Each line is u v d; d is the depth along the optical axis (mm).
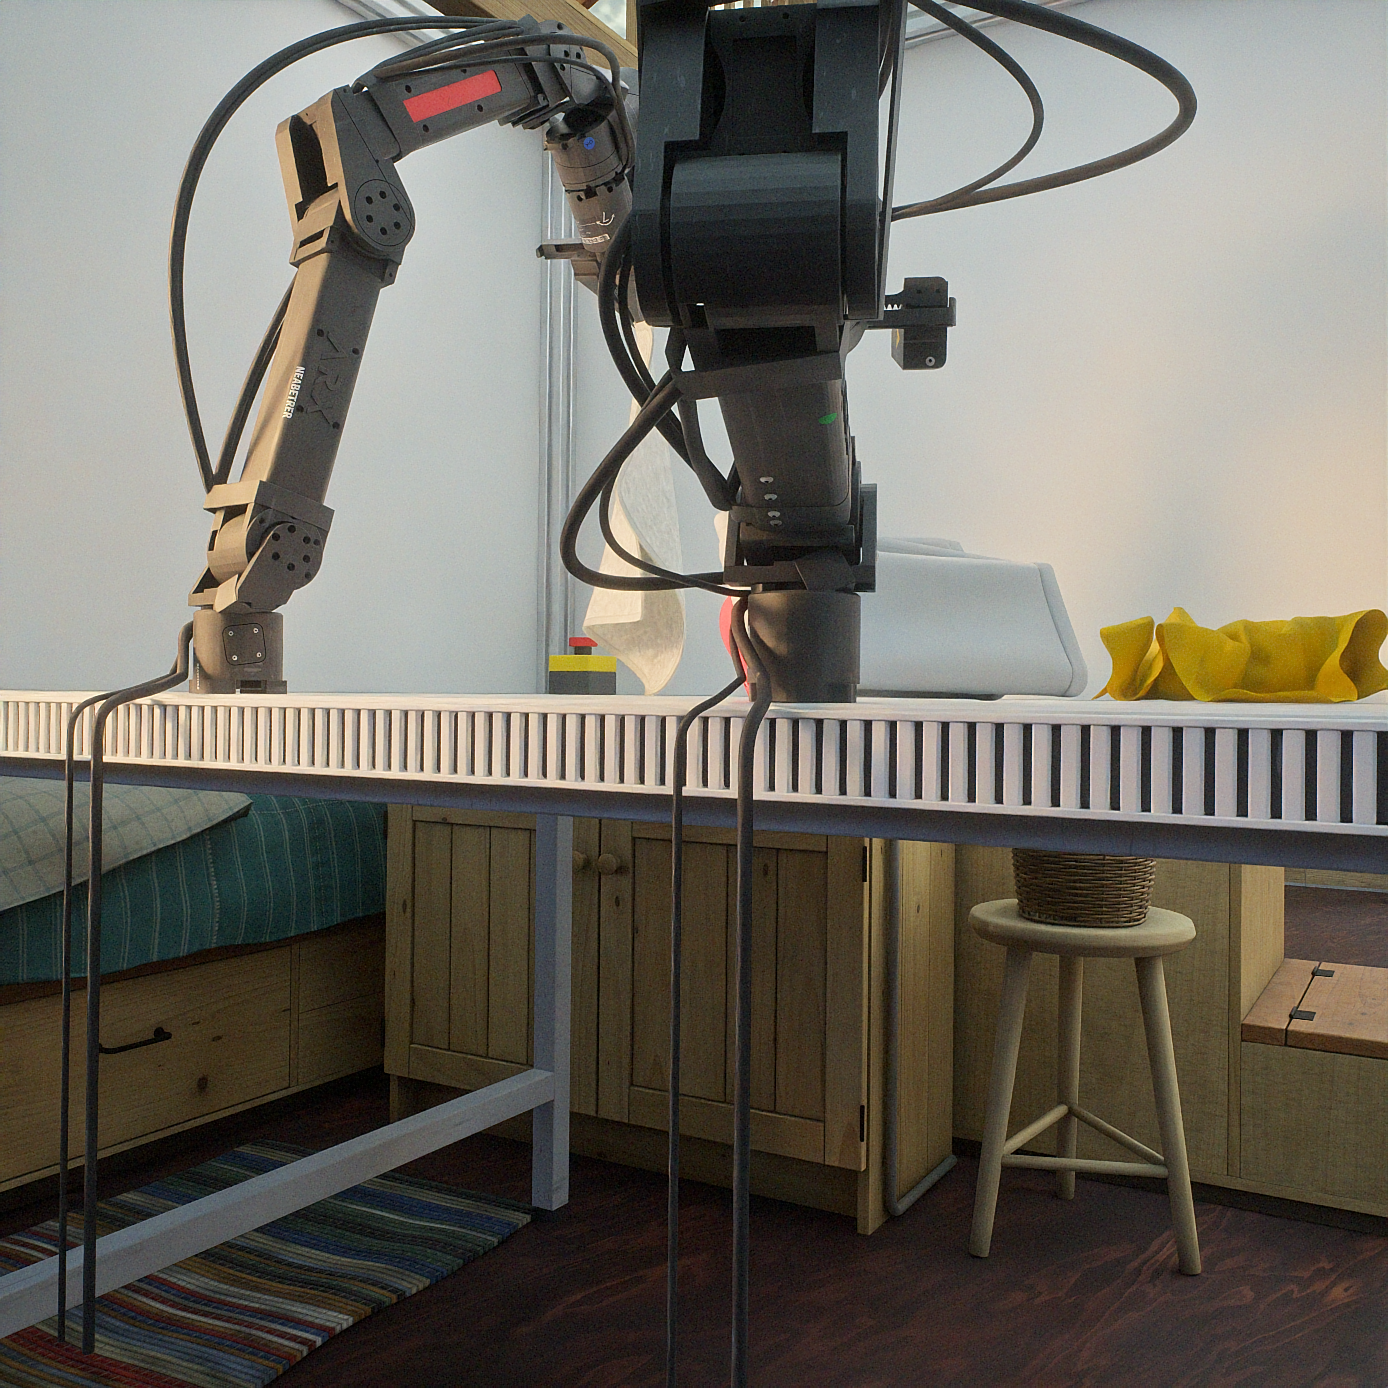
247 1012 2241
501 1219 1880
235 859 2177
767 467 612
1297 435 1443
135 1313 1596
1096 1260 1789
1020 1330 1589
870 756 612
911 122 1679
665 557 1241
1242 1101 1964
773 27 485
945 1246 1829
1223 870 1981
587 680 1775
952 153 1650
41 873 1842
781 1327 1590
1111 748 556
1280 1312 1643
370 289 987
